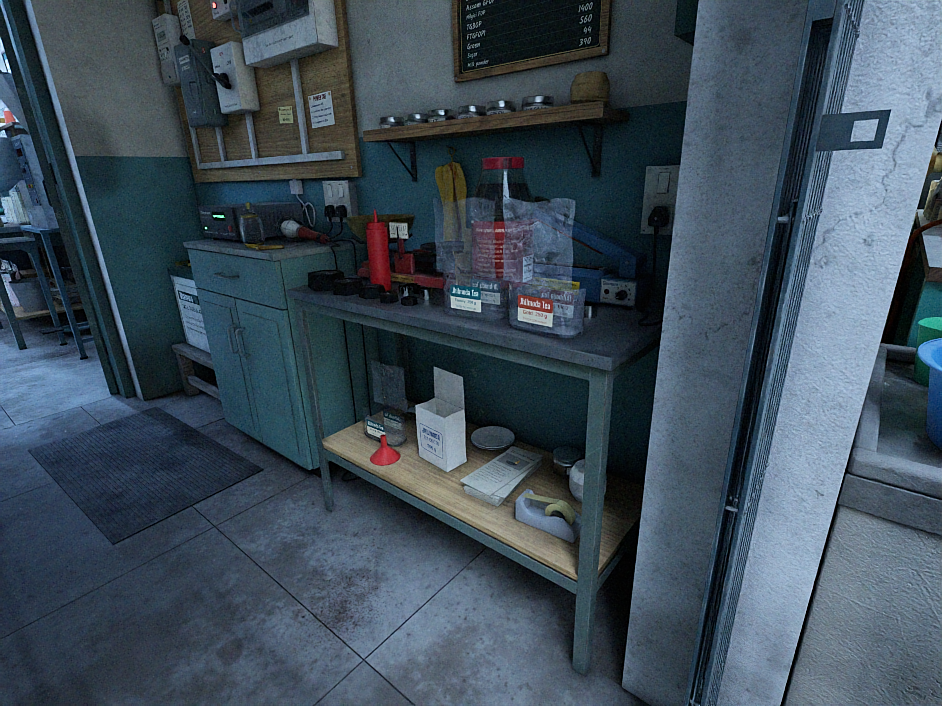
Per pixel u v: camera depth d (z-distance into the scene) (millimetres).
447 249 1234
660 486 845
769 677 816
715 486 782
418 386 1785
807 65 456
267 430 1855
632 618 967
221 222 1758
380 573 1358
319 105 1665
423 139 1396
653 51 1000
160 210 2381
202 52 1934
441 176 1418
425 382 1753
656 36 989
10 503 1711
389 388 1901
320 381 1693
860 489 673
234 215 1692
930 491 624
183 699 1042
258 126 1930
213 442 2065
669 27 970
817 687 795
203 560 1425
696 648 695
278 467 1877
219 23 1901
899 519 654
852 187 574
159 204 2373
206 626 1212
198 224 2524
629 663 1006
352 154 1631
